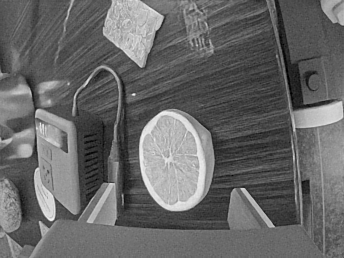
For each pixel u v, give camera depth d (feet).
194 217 0.730
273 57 0.520
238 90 0.588
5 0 1.575
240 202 0.389
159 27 0.703
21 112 1.226
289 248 0.200
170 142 0.620
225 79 0.605
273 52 0.518
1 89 1.150
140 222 0.887
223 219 0.668
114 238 0.215
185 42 0.658
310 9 1.815
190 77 0.667
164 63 0.712
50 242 0.196
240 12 0.549
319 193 2.518
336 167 2.352
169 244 0.212
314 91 1.872
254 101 0.567
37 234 1.736
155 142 0.646
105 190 0.405
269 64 0.529
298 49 1.961
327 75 1.795
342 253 2.364
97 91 0.925
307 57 1.920
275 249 0.201
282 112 0.527
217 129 0.640
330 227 2.451
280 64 0.517
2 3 1.635
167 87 0.719
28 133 1.281
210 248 0.208
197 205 0.717
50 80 1.164
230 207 0.439
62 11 1.019
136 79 0.790
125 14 0.755
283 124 0.530
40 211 1.567
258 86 0.554
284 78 0.519
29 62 1.324
